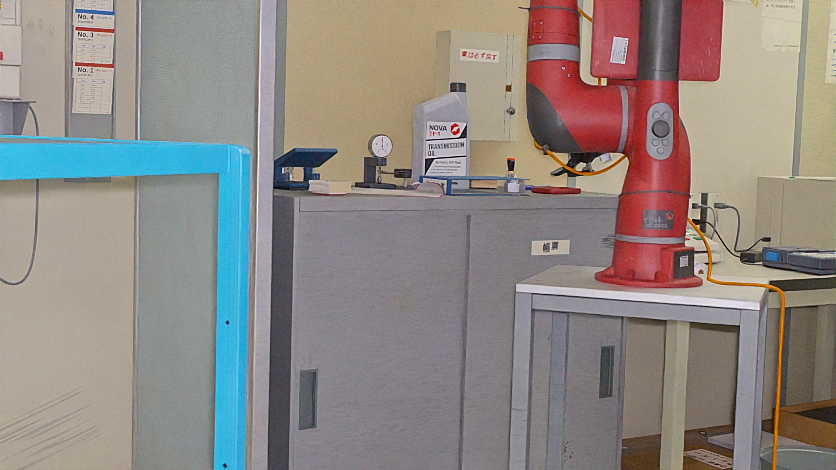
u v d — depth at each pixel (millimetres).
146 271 2623
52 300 2624
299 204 2416
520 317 2236
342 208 2465
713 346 3667
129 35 2659
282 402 2477
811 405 3632
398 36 3007
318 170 2927
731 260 3360
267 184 2071
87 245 2653
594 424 2873
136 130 2651
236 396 1465
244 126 2119
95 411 2696
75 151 1215
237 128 2148
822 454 2924
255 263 2075
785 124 3740
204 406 2320
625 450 3324
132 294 2715
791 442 3425
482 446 2709
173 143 1486
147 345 2626
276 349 2499
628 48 2308
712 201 3551
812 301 3067
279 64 2847
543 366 2778
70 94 2571
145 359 2640
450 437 2687
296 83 2876
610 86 2362
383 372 2582
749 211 3694
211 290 2276
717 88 3579
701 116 3557
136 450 2710
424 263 2610
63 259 2628
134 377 2696
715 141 3595
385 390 2588
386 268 2562
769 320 3782
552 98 2325
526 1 3197
